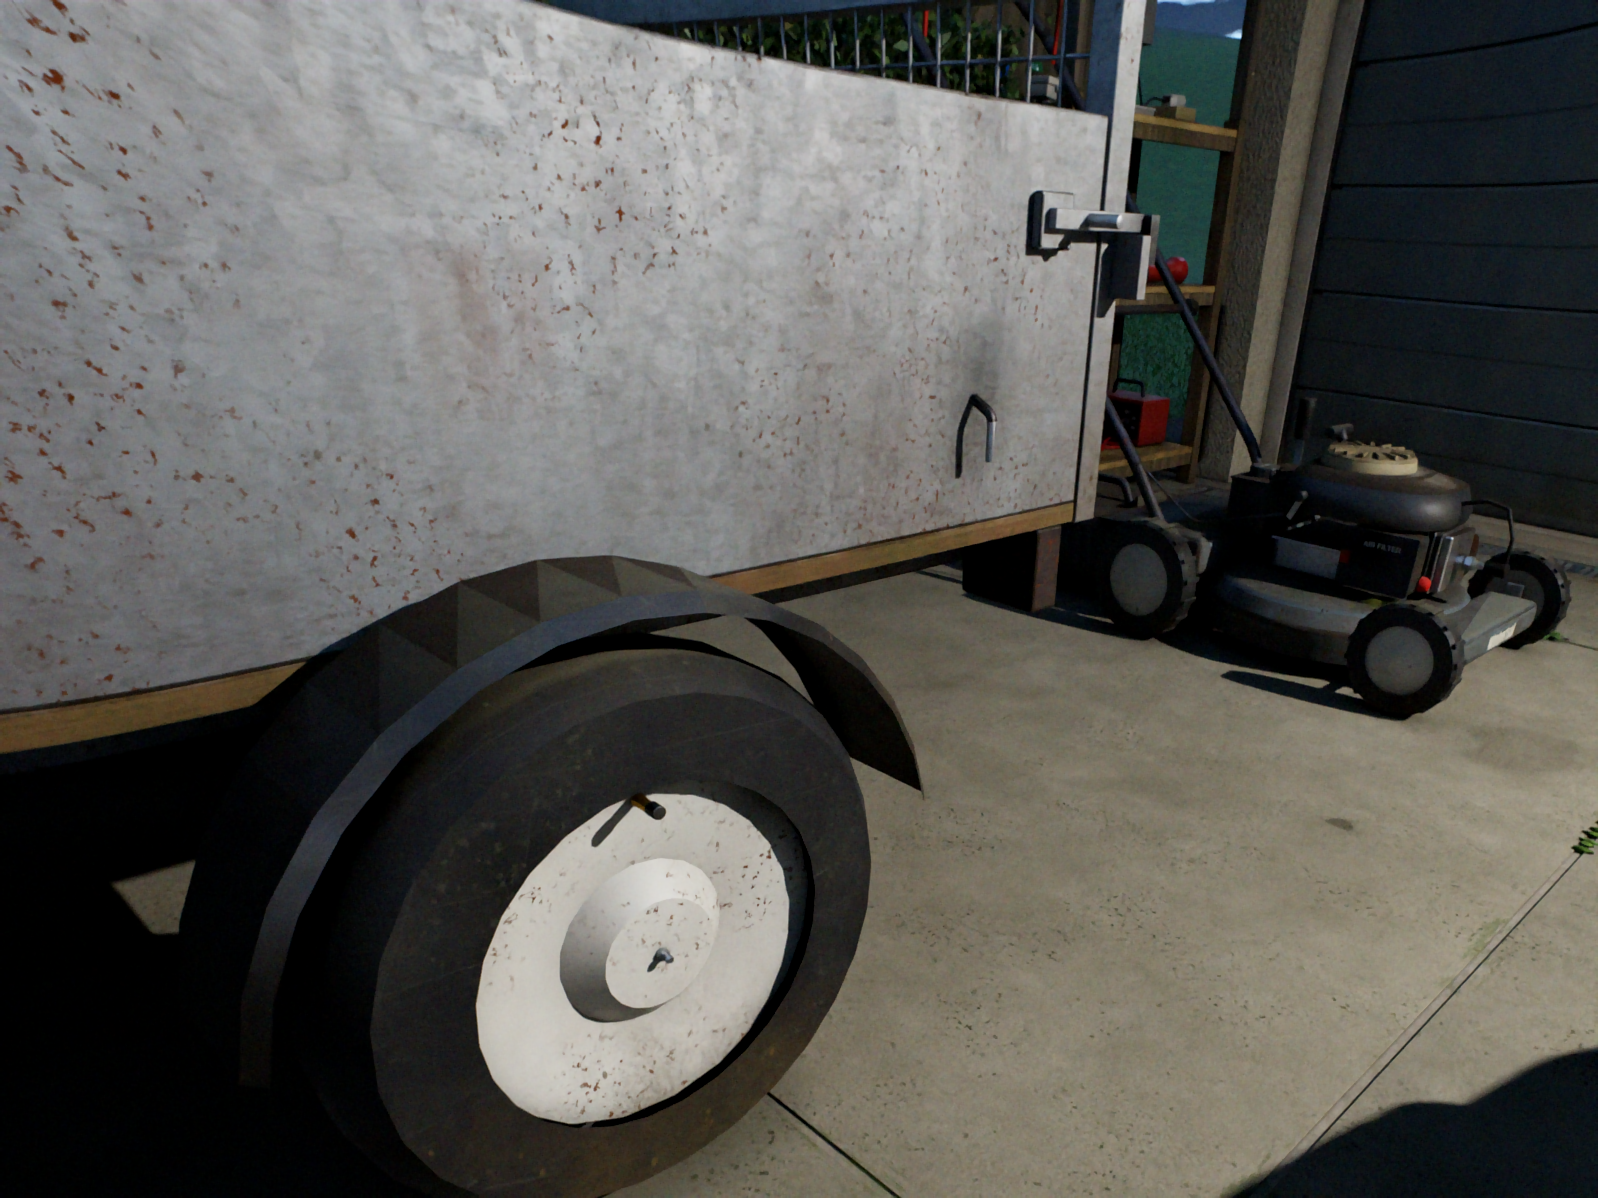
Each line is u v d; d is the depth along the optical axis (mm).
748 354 717
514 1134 673
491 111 561
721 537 754
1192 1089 918
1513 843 1328
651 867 701
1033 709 1628
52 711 523
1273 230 2852
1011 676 1743
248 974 518
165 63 485
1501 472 2816
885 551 872
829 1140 848
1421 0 2613
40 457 492
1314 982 1059
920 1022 975
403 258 555
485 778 573
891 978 1030
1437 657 1584
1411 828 1349
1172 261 2804
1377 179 2778
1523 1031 1009
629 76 601
